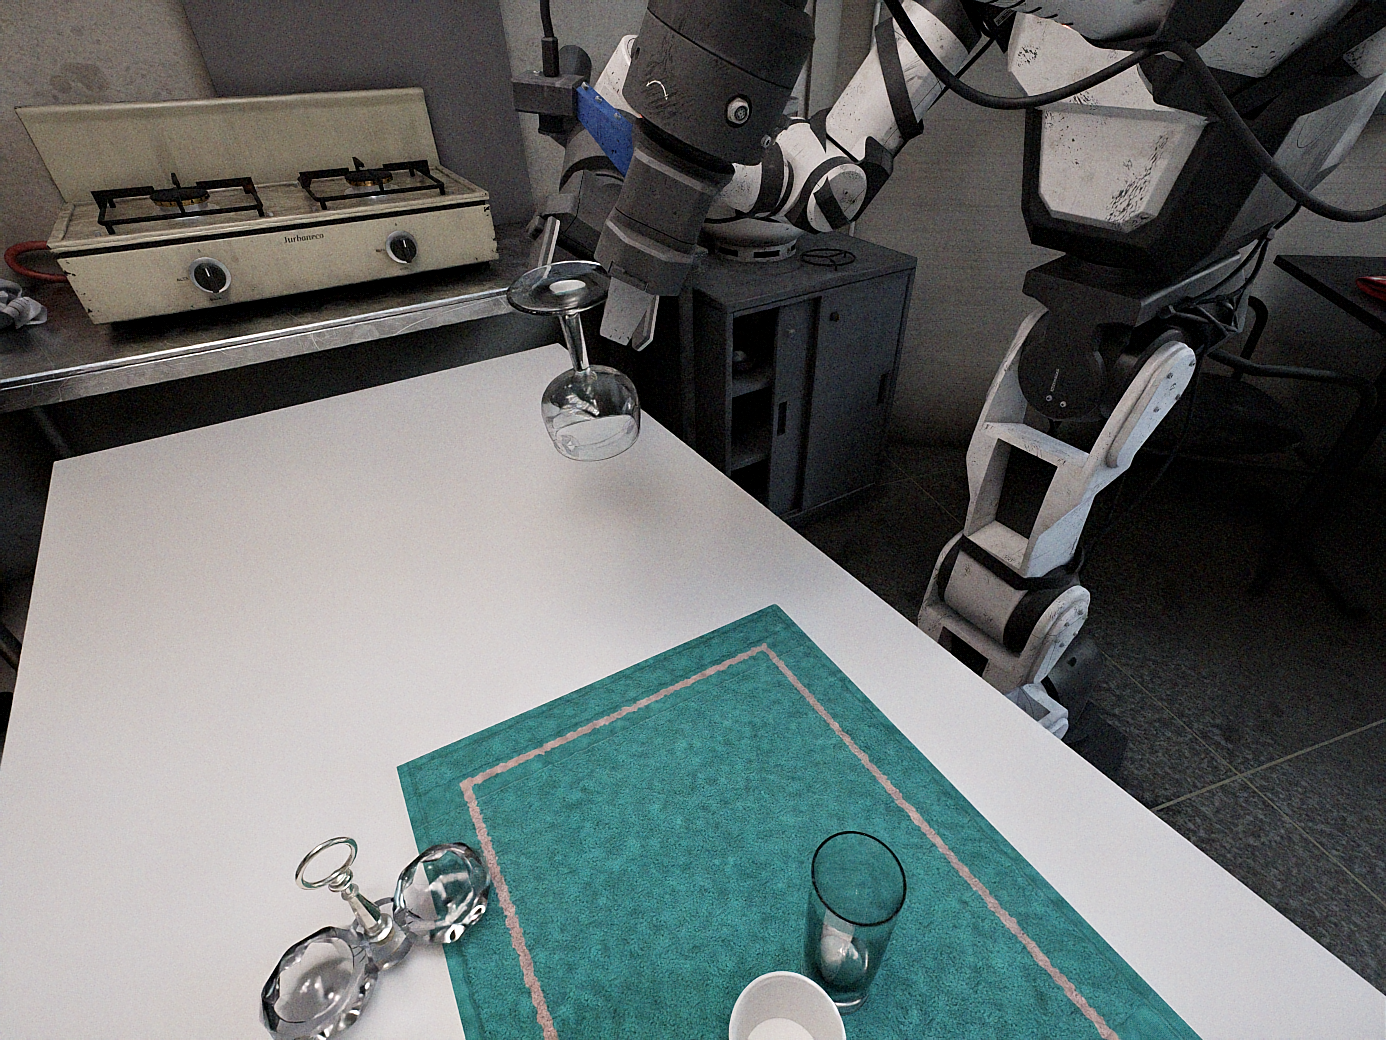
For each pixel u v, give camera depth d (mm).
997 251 2138
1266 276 2046
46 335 1116
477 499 915
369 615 743
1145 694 1647
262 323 1153
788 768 584
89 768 601
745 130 376
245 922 498
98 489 945
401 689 662
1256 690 1654
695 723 621
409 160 1461
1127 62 341
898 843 531
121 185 1254
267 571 804
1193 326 799
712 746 602
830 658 686
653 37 359
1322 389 2199
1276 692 1649
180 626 735
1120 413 756
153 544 847
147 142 1247
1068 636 967
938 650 692
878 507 2261
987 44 758
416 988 463
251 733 626
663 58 358
